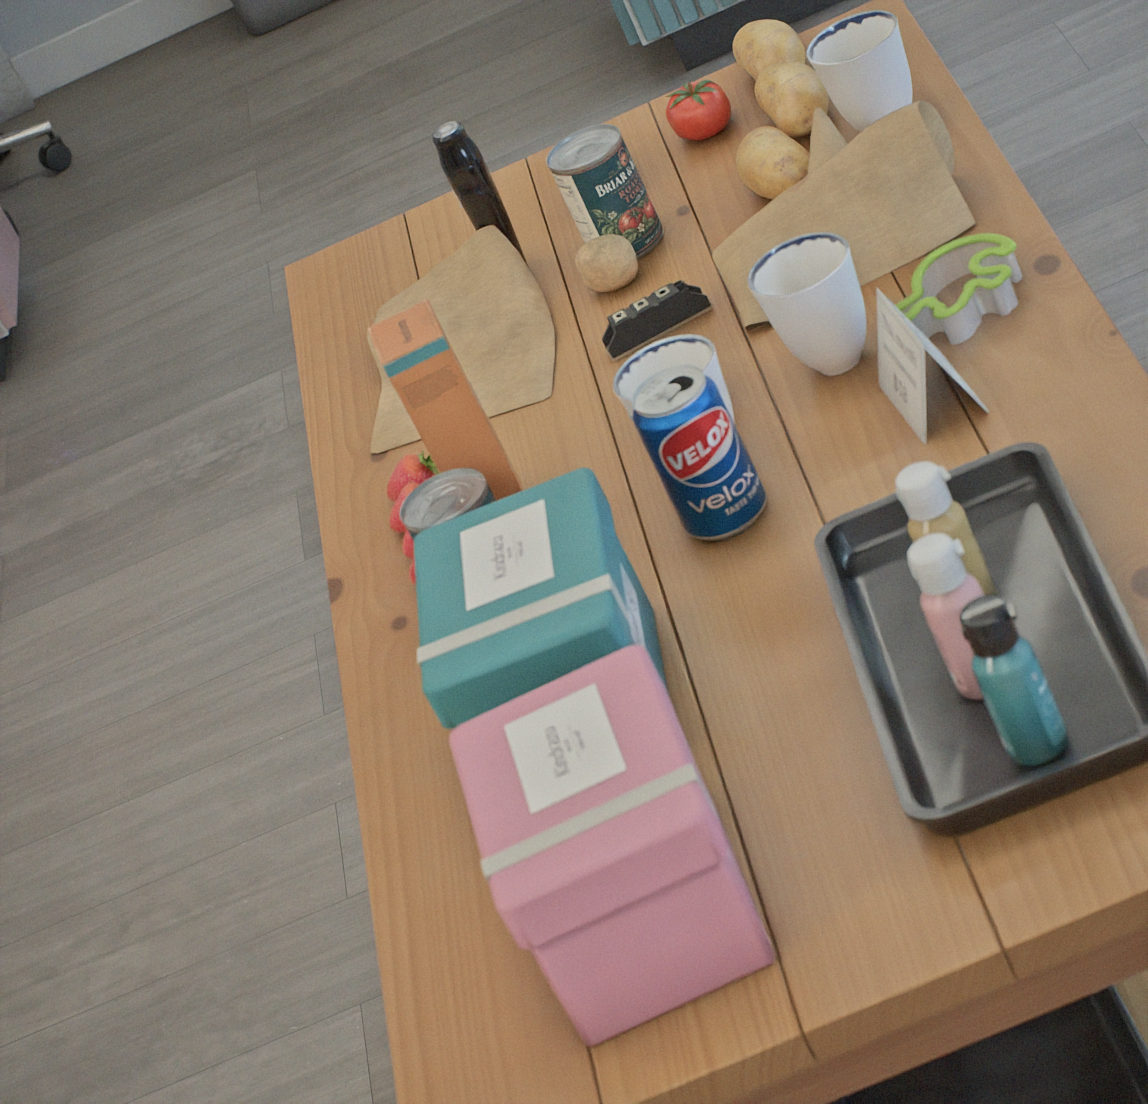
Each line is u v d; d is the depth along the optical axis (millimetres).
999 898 1718
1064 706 1822
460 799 2003
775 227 2346
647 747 1749
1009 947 1686
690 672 2012
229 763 3582
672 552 2134
